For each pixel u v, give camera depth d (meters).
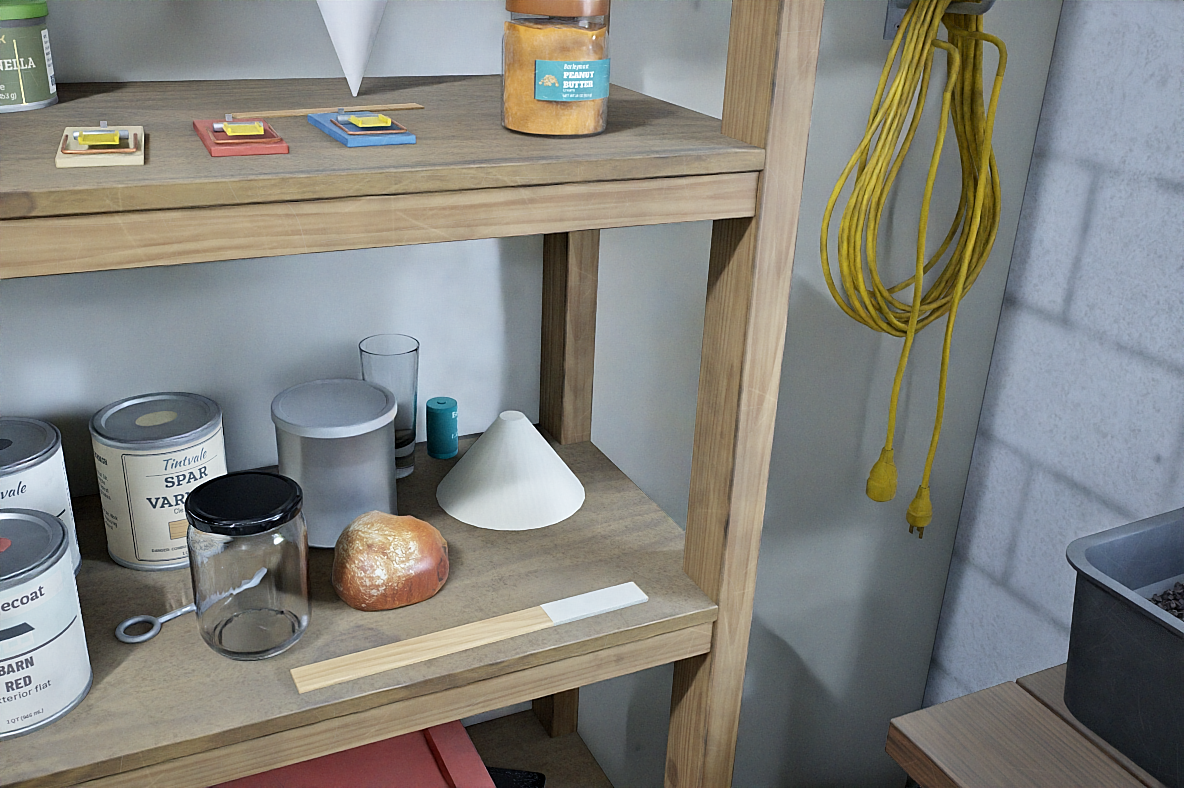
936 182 1.397
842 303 1.322
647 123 0.870
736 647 0.976
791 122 0.791
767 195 0.807
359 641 0.881
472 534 1.039
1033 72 1.396
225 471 0.988
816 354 1.420
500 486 1.055
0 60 0.786
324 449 0.964
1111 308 1.372
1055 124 1.410
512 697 0.891
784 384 1.416
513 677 0.883
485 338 1.205
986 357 1.559
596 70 0.780
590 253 1.145
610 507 1.097
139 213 0.630
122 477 0.925
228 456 1.129
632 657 0.931
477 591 0.953
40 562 0.744
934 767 0.899
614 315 1.265
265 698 0.814
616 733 1.526
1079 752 0.915
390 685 0.833
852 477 1.535
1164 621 0.831
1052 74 1.404
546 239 1.177
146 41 0.953
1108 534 0.948
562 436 1.218
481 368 1.217
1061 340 1.449
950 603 1.714
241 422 1.121
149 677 0.830
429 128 0.811
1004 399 1.554
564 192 0.740
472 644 0.878
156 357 1.059
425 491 1.111
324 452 0.965
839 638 1.654
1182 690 0.842
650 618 0.927
